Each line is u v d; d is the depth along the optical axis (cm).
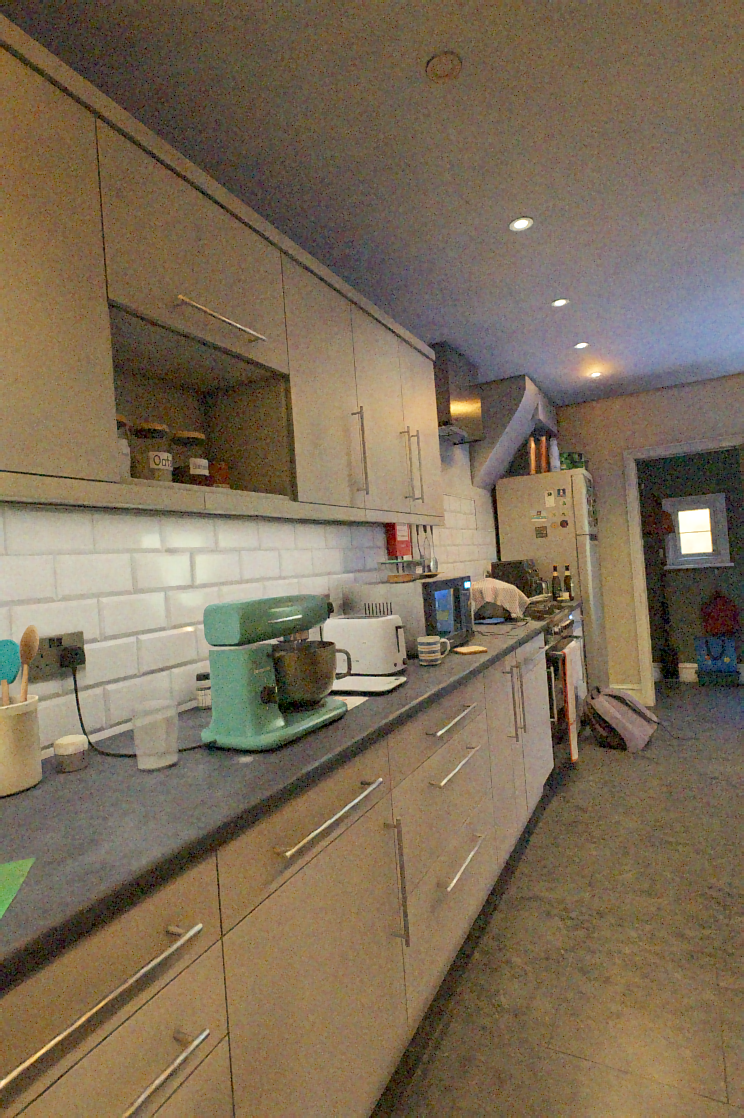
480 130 166.8
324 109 155.0
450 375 328.7
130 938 76.3
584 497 427.6
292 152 170.1
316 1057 109.6
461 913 179.0
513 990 173.4
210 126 158.0
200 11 125.7
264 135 162.7
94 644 141.7
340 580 245.4
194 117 154.5
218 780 106.7
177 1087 81.6
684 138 176.3
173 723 151.0
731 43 143.7
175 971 82.3
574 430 488.9
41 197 103.1
